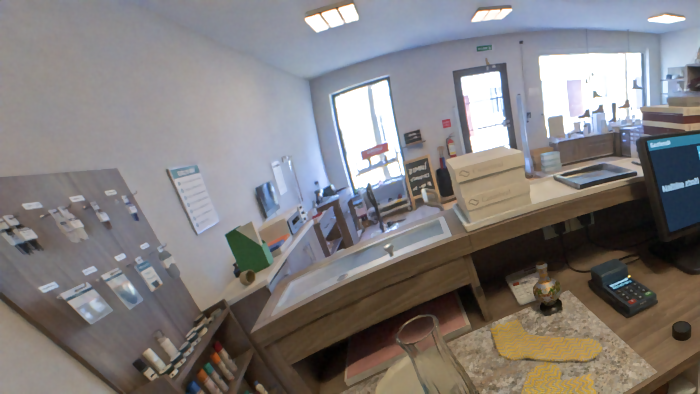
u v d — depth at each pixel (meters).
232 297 0.849
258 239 1.051
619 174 0.832
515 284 0.824
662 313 0.743
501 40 4.612
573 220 0.984
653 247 0.972
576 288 0.836
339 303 0.465
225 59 0.813
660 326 0.706
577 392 0.549
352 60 2.920
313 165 2.967
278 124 1.844
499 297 0.810
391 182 4.179
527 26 4.404
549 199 0.709
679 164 0.770
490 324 0.715
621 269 0.800
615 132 6.447
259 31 0.932
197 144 0.685
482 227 0.635
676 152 0.761
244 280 0.911
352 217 3.525
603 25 5.188
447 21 3.007
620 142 6.497
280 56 1.497
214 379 0.627
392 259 0.536
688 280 0.855
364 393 0.516
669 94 6.732
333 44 2.023
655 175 0.733
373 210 4.133
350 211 3.633
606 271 0.786
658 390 0.740
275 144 1.800
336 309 0.466
